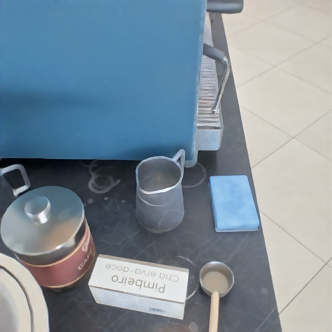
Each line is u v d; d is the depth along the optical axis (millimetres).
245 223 551
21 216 438
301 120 2180
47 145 579
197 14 400
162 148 572
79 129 548
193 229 572
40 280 469
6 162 689
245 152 696
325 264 1498
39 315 195
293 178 1842
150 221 546
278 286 1431
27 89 493
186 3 392
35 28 422
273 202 1733
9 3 400
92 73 468
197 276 514
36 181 652
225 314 475
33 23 417
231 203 578
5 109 523
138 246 551
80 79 476
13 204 454
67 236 418
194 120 524
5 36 432
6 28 424
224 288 496
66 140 568
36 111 523
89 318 475
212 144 603
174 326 465
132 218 589
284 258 1518
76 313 480
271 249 1550
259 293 495
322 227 1626
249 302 486
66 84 483
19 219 435
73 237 421
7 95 502
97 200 618
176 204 533
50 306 487
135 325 467
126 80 474
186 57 443
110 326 467
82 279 498
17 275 212
